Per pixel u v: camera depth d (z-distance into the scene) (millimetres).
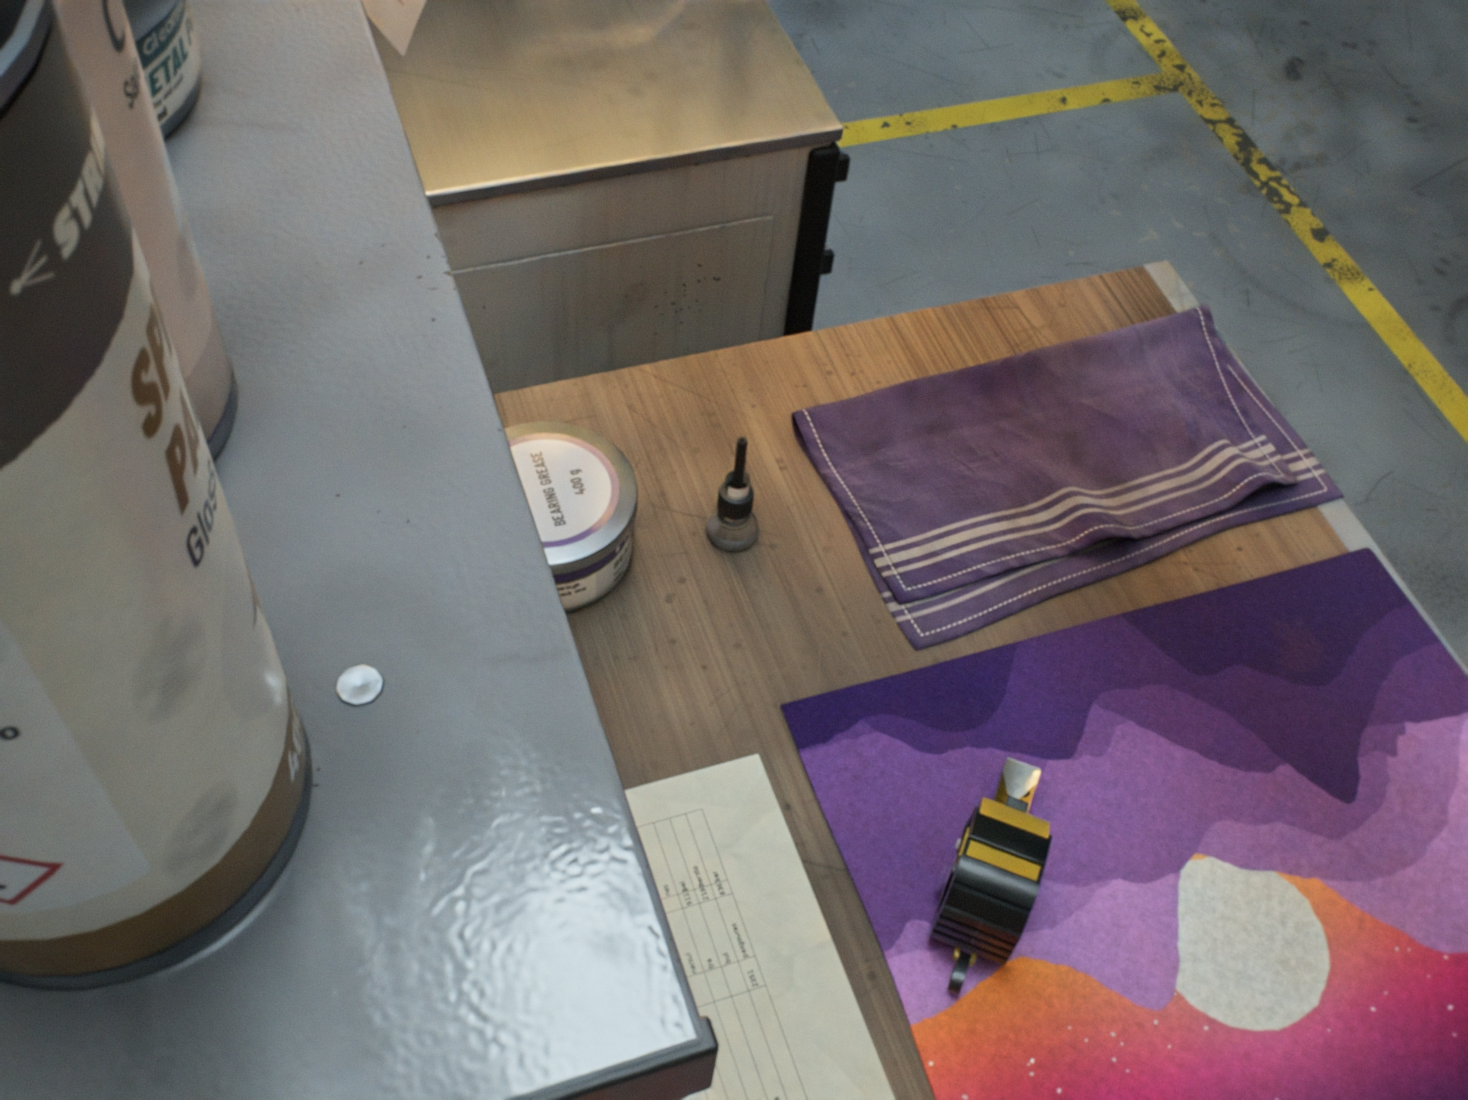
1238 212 2529
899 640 856
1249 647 868
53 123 133
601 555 816
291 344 309
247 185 338
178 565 177
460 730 258
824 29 2756
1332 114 2721
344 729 256
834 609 865
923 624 862
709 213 1049
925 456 939
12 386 139
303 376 304
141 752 188
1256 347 2331
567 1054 226
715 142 1002
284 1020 225
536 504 824
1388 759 829
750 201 1054
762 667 837
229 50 367
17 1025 222
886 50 2731
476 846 245
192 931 226
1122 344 1004
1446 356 2353
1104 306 1040
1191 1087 709
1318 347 2342
